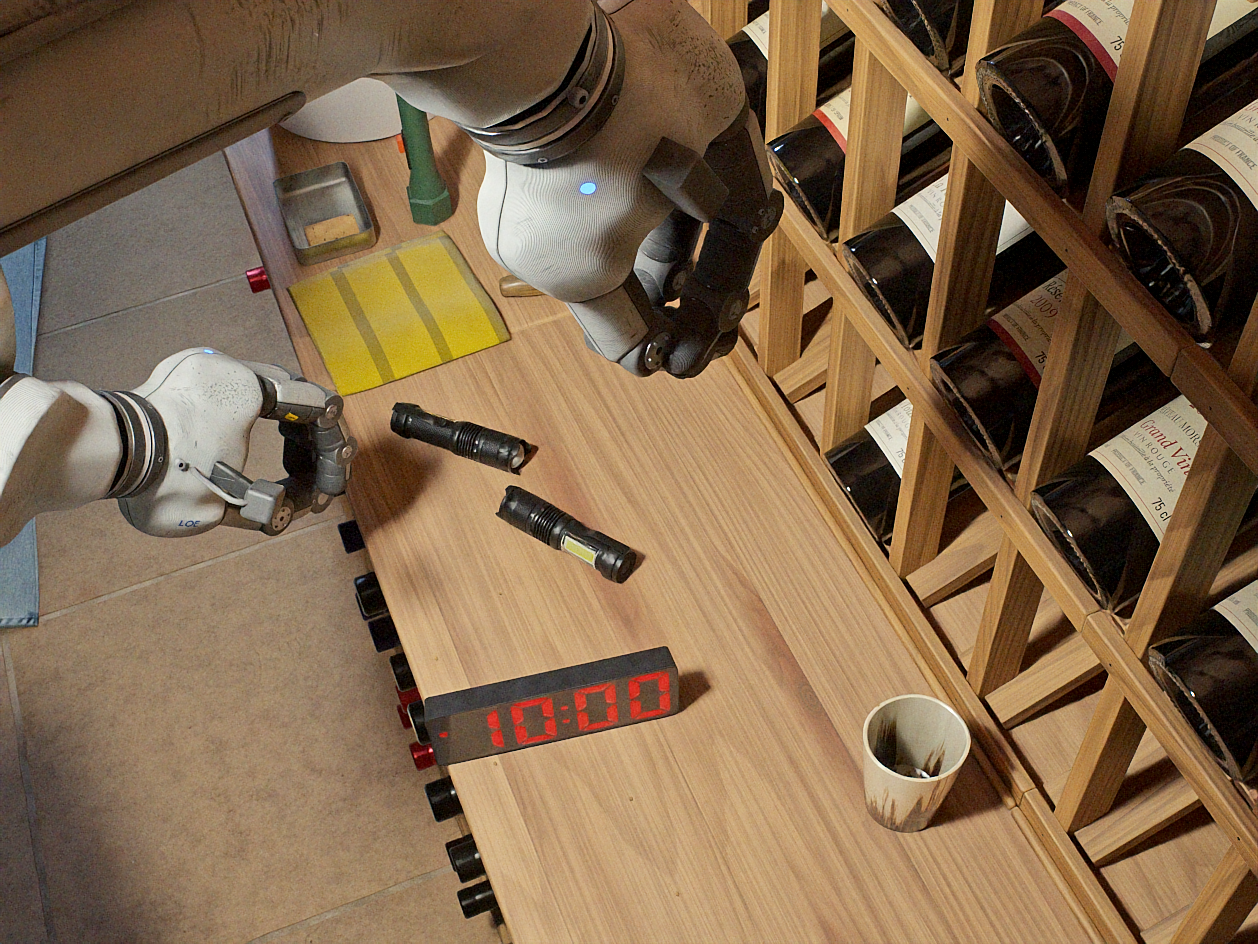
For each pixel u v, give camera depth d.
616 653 0.998
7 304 0.693
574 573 1.042
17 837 1.870
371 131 1.362
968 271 0.793
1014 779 0.900
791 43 0.906
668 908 0.879
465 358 1.185
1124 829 0.870
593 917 0.877
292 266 1.266
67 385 0.760
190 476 0.818
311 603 2.090
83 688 2.013
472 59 0.387
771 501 1.077
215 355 0.838
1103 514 0.710
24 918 1.797
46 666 2.039
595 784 0.934
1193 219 0.562
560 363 1.177
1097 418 0.808
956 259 0.782
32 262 2.582
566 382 1.163
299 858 1.836
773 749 0.945
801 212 0.966
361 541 1.474
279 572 2.128
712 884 0.887
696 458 1.106
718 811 0.919
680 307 0.605
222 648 2.046
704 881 0.889
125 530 2.190
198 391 0.817
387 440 1.132
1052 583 0.768
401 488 1.100
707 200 0.500
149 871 1.832
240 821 1.873
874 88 0.814
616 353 0.586
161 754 1.941
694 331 0.598
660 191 0.502
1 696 2.009
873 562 1.011
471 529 1.072
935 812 0.888
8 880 1.831
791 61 0.917
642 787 0.932
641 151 0.487
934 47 0.713
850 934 0.863
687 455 1.109
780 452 1.105
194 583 2.121
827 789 0.925
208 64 0.294
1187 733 0.698
